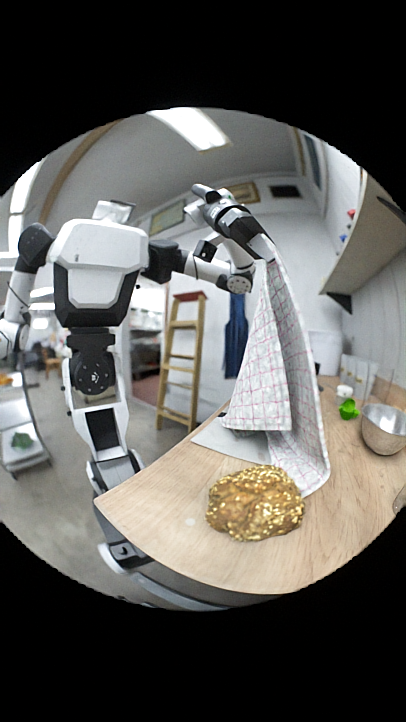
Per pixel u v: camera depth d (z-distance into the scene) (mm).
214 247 284
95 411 356
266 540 66
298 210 773
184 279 1595
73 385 337
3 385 467
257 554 51
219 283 476
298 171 487
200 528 94
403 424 88
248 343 231
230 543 72
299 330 153
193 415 1391
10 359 3524
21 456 476
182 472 183
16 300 198
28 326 270
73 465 837
